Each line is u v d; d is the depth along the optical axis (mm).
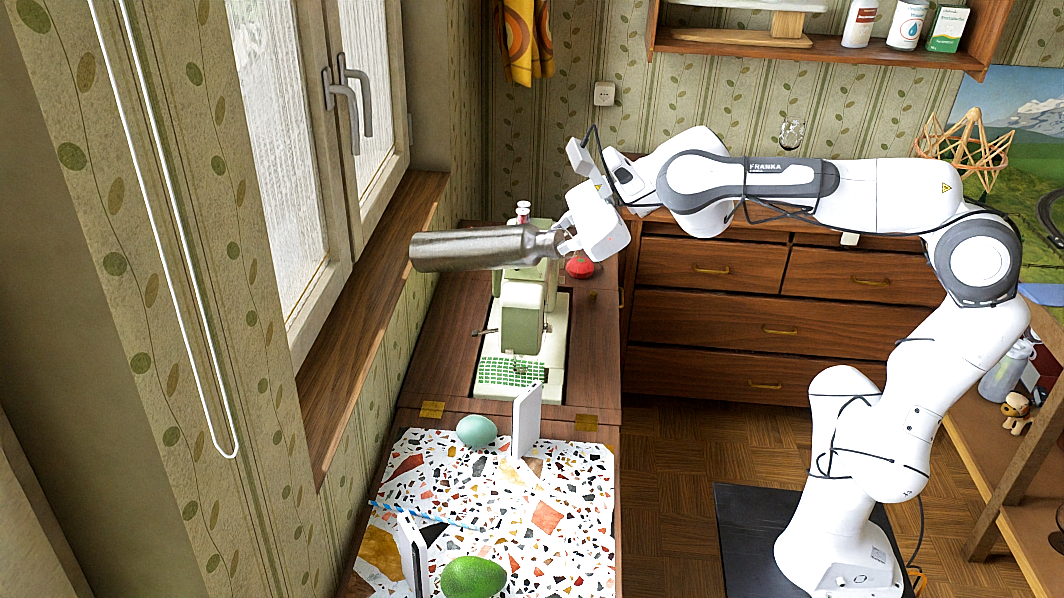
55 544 691
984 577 2101
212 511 737
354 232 1477
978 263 977
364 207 1588
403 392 1531
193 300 668
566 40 2321
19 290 544
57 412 613
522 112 2463
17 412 617
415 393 1530
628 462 2416
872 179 1065
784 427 2577
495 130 2506
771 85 2345
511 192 2630
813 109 2376
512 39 2010
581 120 2462
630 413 2608
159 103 590
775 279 2223
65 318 556
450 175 1966
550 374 1593
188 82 631
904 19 2063
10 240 520
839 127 2402
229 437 762
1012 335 1045
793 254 2171
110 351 570
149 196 586
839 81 2321
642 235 2197
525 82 2052
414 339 1660
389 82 1731
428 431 1440
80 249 519
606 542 1241
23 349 577
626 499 2289
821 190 1059
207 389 707
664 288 2384
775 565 1370
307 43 1182
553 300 1750
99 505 677
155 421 620
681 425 2567
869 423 1129
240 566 814
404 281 1526
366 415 1297
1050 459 2150
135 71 556
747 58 2306
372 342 1356
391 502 1294
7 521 595
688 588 2038
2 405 614
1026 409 2146
